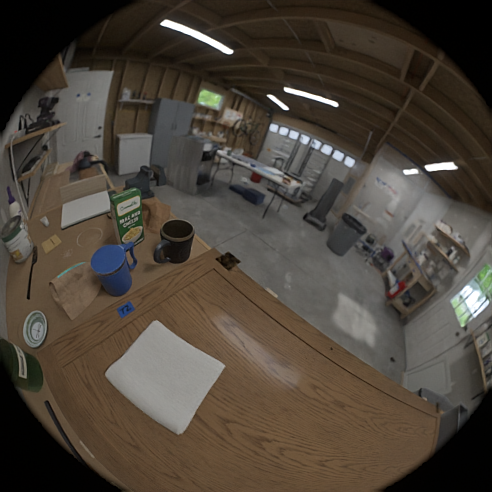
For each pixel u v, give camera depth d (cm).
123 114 190.1
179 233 46.3
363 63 61.2
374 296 223.3
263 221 273.2
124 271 28.5
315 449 12.9
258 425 16.9
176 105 232.1
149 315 26.3
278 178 246.7
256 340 30.6
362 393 24.0
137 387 14.8
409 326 171.9
